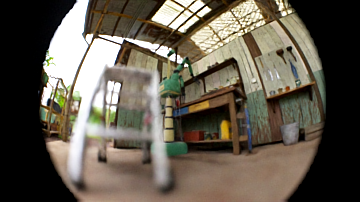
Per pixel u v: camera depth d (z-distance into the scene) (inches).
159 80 118.58
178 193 15.48
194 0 84.53
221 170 26.89
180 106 80.89
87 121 16.44
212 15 111.47
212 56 98.18
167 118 71.76
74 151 10.99
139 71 30.73
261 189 11.45
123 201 10.57
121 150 65.46
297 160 15.41
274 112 51.70
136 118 90.64
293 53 43.03
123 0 64.15
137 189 15.69
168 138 67.18
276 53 53.00
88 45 69.15
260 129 56.86
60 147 27.37
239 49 77.17
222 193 13.95
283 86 48.75
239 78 74.04
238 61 76.86
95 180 14.50
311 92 31.59
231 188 15.10
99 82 22.07
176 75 77.86
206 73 94.17
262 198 8.90
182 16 107.66
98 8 58.91
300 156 16.56
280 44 50.87
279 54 51.28
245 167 25.25
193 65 116.34
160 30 123.70
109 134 16.89
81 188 8.73
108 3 54.91
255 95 63.52
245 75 71.10
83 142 13.95
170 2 84.21
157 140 19.57
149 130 96.07
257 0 62.28
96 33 75.25
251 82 66.94
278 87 51.31
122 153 54.28
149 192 15.19
